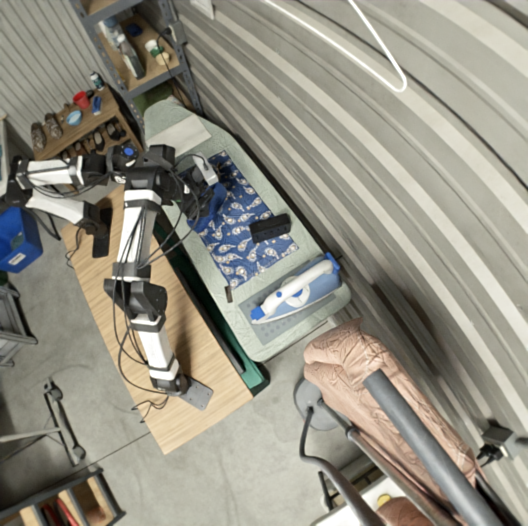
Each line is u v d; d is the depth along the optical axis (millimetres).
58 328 1858
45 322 1879
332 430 1558
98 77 1787
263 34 617
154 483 1519
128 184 570
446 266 535
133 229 536
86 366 1764
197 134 1163
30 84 1586
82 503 1401
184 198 715
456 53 280
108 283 539
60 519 1134
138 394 862
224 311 937
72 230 1066
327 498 1124
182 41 1111
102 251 1013
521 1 181
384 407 189
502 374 537
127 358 899
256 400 1642
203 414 833
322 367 531
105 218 1056
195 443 1585
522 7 184
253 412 1622
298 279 796
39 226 2140
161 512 1461
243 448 1561
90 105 1830
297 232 1000
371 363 297
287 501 1449
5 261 1823
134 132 2348
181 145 1149
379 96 446
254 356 888
